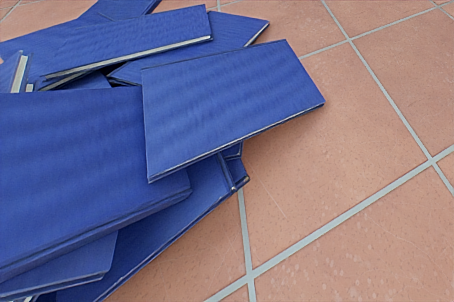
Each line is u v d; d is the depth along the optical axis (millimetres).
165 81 275
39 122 191
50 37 378
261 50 360
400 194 246
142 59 335
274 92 305
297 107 297
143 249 197
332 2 499
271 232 227
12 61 236
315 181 257
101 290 180
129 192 192
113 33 372
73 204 168
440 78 351
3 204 149
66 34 387
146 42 351
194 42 366
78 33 370
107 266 163
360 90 340
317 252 215
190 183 232
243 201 246
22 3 525
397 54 388
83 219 165
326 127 301
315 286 200
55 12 497
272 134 296
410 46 400
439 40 409
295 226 229
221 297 197
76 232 159
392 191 249
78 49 333
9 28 462
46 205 160
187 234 227
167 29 384
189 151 224
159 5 506
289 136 294
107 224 171
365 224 229
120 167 201
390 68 367
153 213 215
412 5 485
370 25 443
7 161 164
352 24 446
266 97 296
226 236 225
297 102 303
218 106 268
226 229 229
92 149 199
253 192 251
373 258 212
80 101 221
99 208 174
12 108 188
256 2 505
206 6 499
